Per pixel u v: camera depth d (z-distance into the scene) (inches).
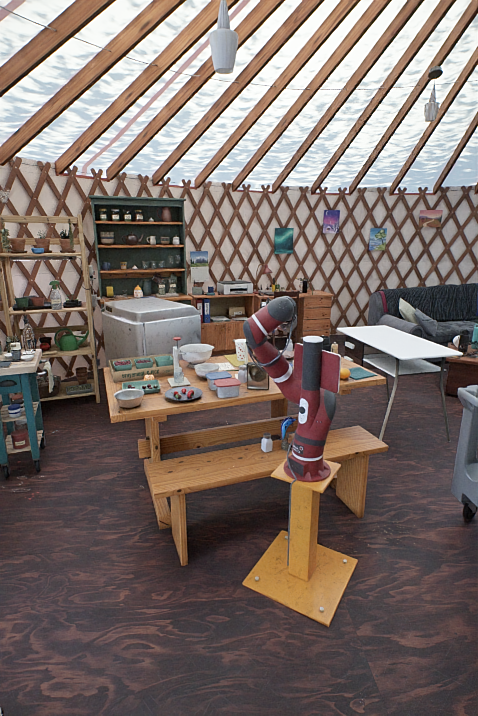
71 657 63.91
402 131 195.39
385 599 74.07
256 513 96.65
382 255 257.65
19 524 93.00
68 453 123.08
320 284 261.08
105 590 75.78
